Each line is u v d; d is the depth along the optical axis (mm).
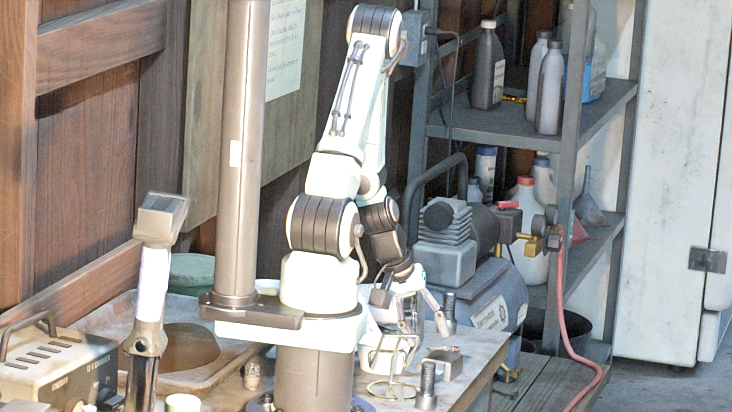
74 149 3041
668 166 5551
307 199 2425
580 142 4595
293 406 2455
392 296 2666
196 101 3238
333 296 2419
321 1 3812
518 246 4693
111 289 2971
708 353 5662
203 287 3033
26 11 2612
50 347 2394
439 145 5054
